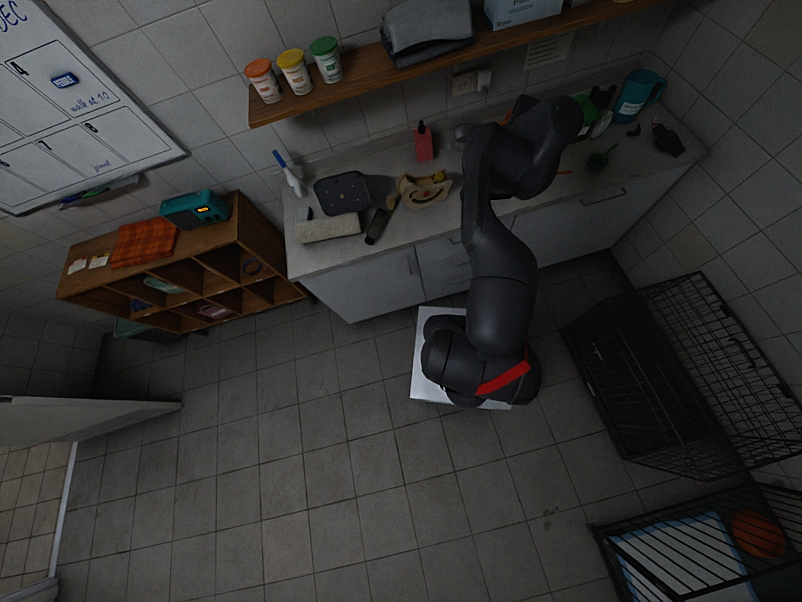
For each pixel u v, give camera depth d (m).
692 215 1.347
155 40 0.873
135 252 1.342
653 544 1.338
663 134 1.174
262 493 1.703
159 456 1.884
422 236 1.203
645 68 1.361
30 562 1.726
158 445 1.915
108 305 1.572
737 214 1.159
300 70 0.897
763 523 1.300
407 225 1.238
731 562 1.265
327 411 1.841
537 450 1.583
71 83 0.887
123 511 1.774
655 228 1.571
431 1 0.860
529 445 1.599
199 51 0.927
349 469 1.687
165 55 0.913
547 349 1.789
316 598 1.462
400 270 1.444
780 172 0.985
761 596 1.206
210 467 1.808
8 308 1.781
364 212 1.303
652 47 1.298
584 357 1.611
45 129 0.988
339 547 1.539
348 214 1.200
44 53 0.817
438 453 1.652
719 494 1.360
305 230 1.202
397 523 1.545
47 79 0.871
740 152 1.087
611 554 1.353
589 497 1.463
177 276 1.513
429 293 1.817
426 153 1.333
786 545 1.258
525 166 0.511
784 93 0.915
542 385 1.711
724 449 1.450
